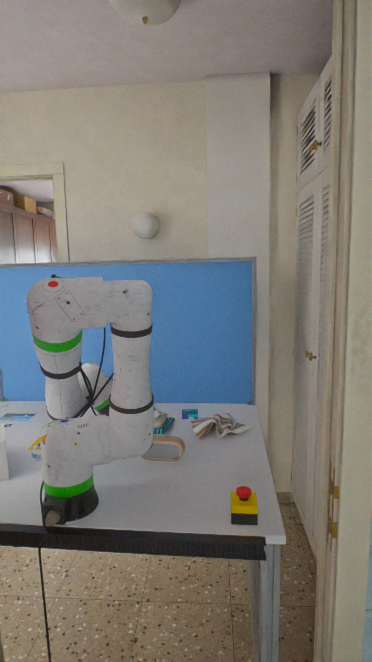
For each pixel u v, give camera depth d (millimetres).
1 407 1981
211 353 1930
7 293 1995
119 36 1743
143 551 999
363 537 798
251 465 1338
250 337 1898
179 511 1092
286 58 1962
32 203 5035
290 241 2272
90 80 2142
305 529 2116
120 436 1083
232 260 1833
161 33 1729
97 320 931
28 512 1102
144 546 992
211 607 1740
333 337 791
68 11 1563
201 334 1921
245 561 2012
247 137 2148
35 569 1989
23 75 2064
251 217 2209
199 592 1824
